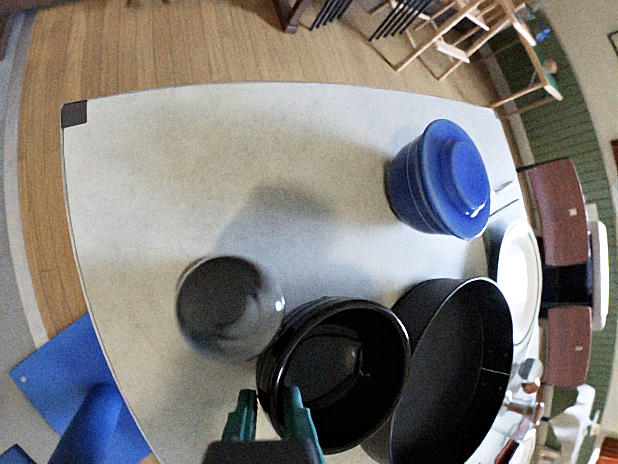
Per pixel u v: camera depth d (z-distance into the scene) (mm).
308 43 1210
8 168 574
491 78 2377
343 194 267
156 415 163
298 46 1179
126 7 799
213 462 51
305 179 249
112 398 602
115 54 781
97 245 163
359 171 280
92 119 167
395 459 254
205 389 184
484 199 238
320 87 272
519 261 437
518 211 472
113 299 164
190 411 176
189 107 206
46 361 566
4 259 550
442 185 222
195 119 208
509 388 416
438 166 223
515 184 493
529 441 454
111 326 160
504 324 319
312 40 1226
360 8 1466
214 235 206
